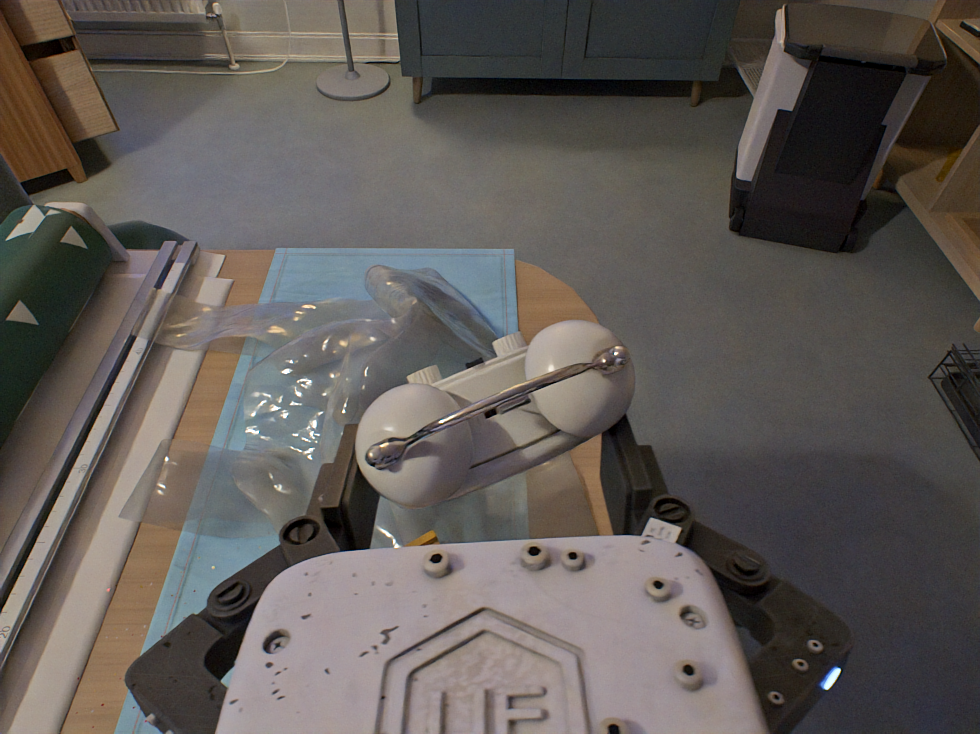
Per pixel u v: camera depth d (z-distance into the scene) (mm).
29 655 339
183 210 1819
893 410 1400
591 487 419
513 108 2259
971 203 1651
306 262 560
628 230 1806
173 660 145
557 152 2072
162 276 527
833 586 1134
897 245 1790
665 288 1648
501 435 194
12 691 327
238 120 2159
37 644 343
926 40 1486
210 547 385
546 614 125
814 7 1599
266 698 114
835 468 1298
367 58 2463
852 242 1718
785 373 1464
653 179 1981
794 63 1552
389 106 2247
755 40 2394
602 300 1612
